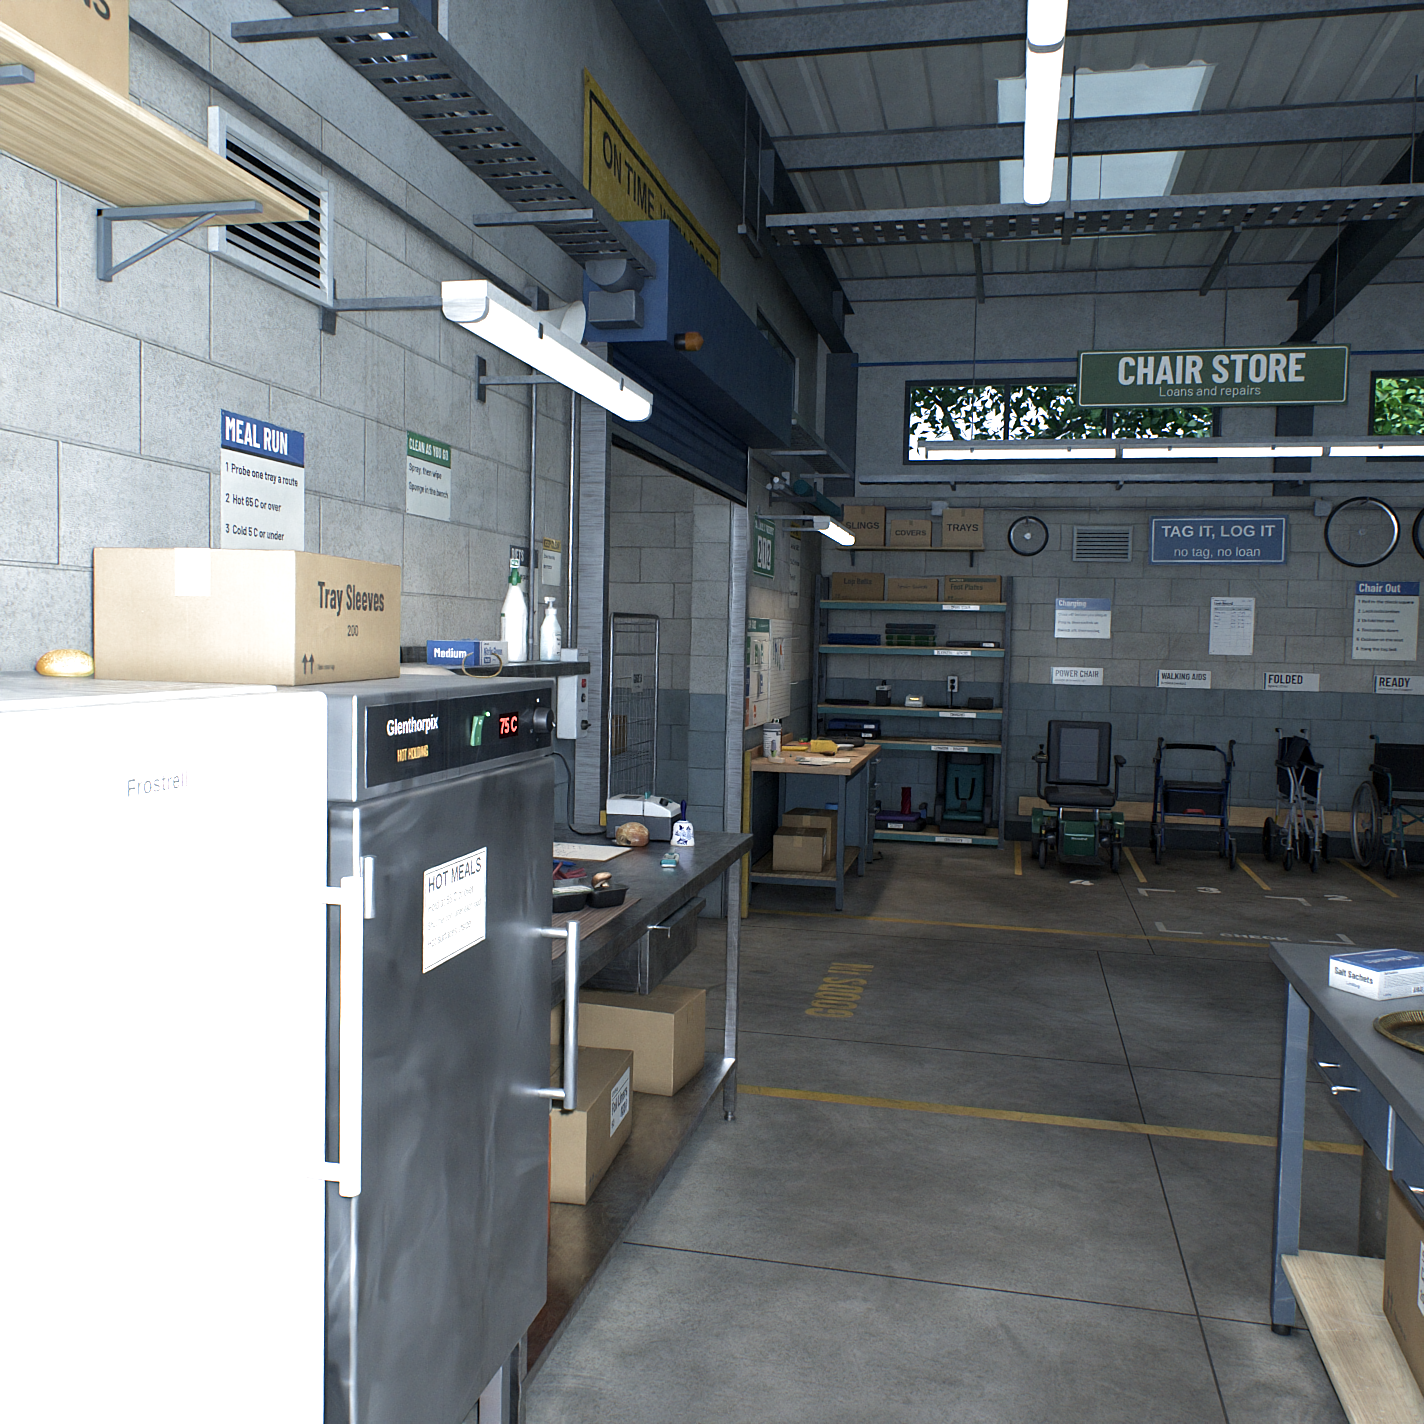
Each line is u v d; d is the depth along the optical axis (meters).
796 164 7.042
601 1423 2.523
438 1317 1.747
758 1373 2.706
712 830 7.019
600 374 3.282
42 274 2.014
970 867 8.783
